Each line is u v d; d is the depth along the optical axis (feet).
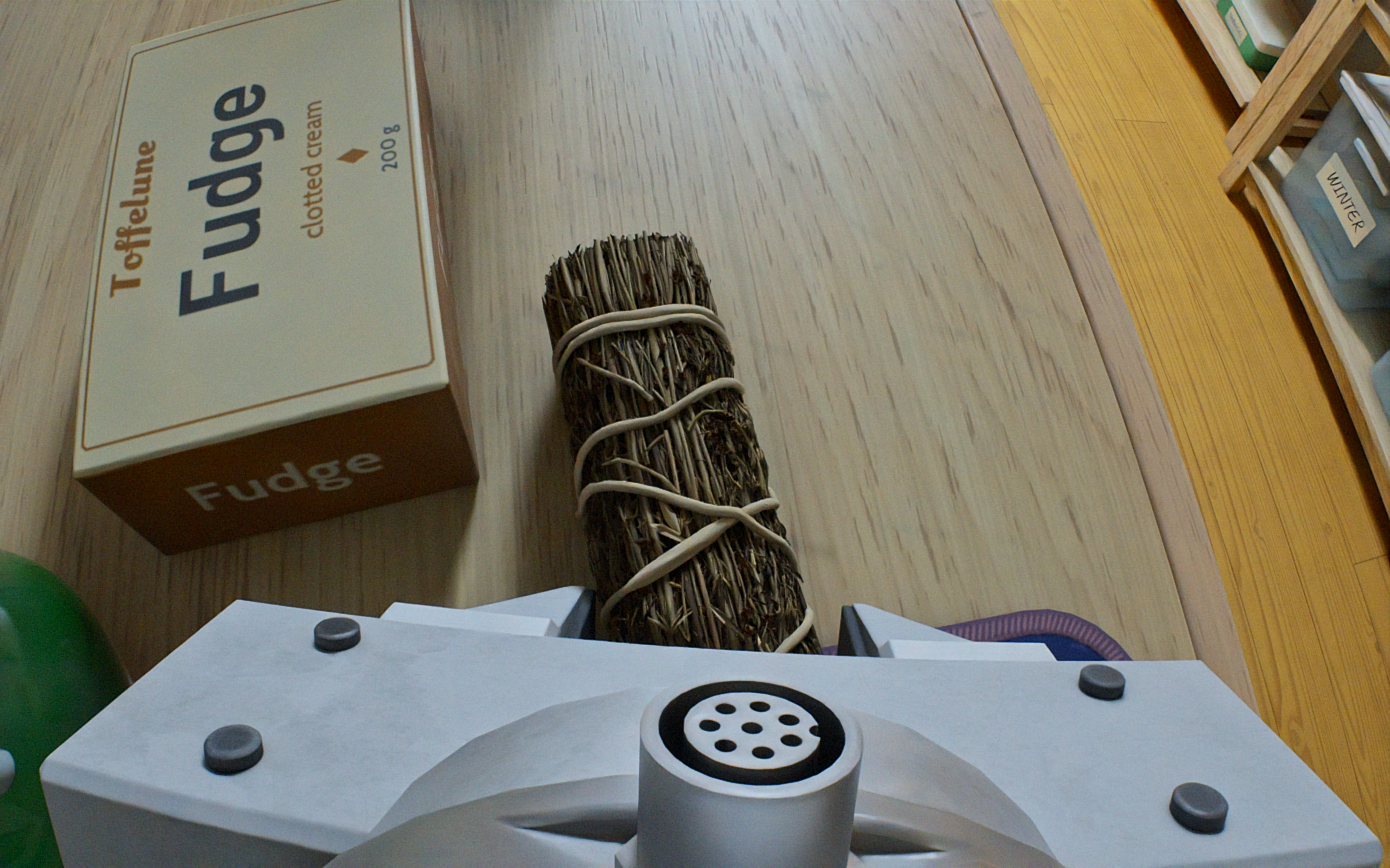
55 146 0.689
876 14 0.851
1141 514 0.635
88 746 0.232
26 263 0.632
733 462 0.506
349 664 0.309
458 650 0.329
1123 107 5.267
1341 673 3.721
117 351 0.464
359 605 0.549
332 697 0.285
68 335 0.608
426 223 0.523
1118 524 0.630
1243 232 4.923
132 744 0.238
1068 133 5.073
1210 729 0.289
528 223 0.691
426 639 0.335
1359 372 4.142
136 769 0.226
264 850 0.217
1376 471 4.030
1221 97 5.499
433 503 0.585
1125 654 0.573
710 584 0.469
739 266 0.693
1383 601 3.917
